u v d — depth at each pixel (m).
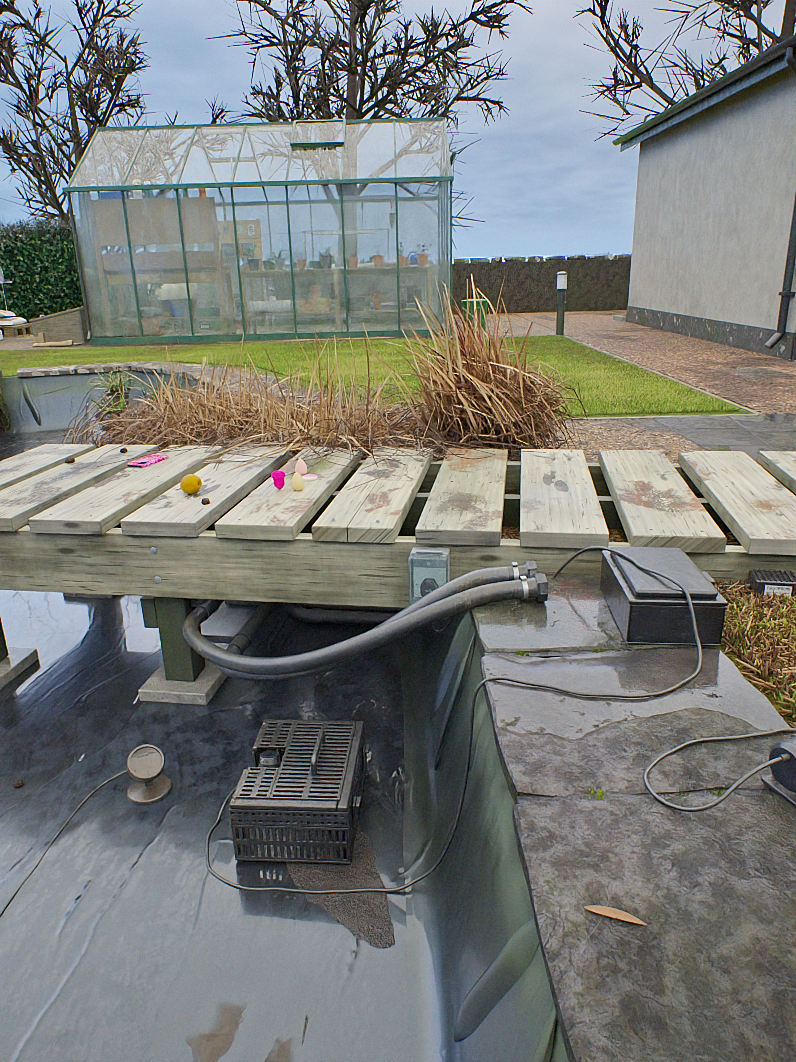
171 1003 1.370
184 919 1.547
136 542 2.175
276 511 2.185
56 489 2.471
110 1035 1.315
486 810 1.427
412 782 1.934
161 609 2.294
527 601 1.782
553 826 1.067
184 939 1.501
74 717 2.265
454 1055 1.227
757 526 1.954
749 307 6.810
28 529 2.230
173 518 2.146
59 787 1.956
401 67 26.511
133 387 6.305
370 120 9.535
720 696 1.372
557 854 1.016
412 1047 1.279
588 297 12.981
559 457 2.703
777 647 1.600
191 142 9.277
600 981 0.836
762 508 2.094
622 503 2.169
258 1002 1.366
